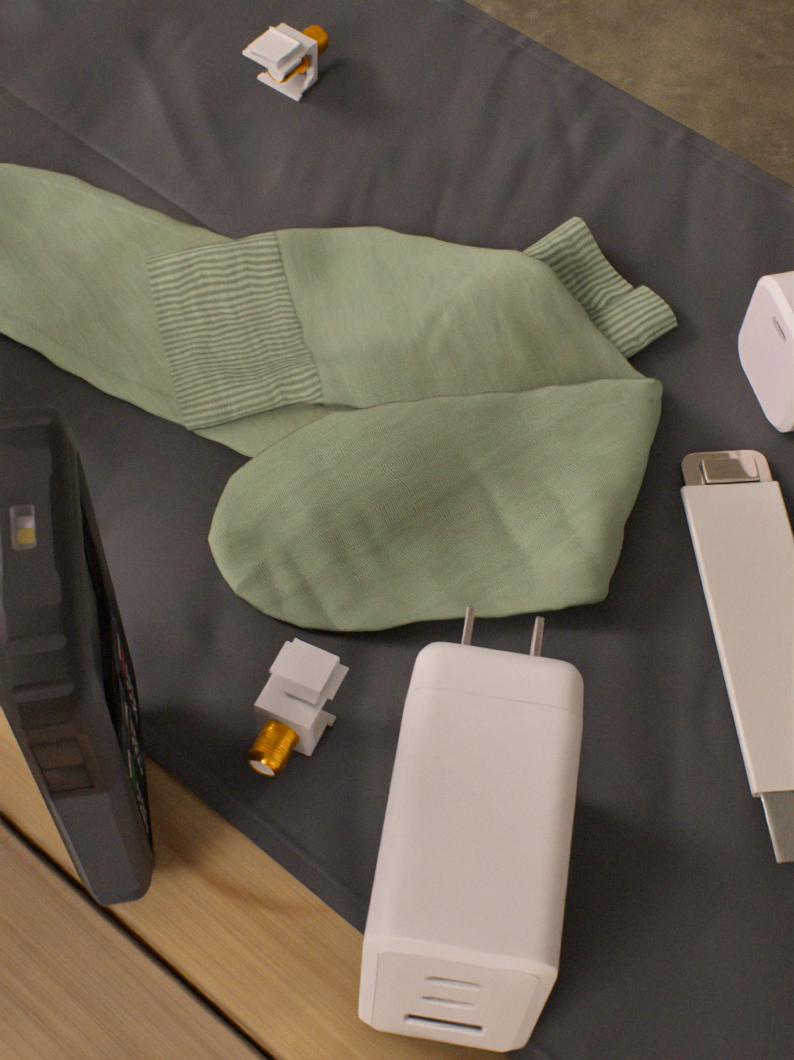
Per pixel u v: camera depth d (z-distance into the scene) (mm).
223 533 405
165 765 370
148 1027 337
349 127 497
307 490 408
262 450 419
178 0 528
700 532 410
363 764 373
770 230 479
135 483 416
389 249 462
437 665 314
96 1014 338
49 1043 334
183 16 523
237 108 499
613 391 421
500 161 491
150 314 446
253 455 419
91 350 436
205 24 521
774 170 1750
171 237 463
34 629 245
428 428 413
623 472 408
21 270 445
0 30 515
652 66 1840
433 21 528
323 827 363
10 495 257
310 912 353
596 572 393
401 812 296
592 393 421
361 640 392
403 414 415
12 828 363
